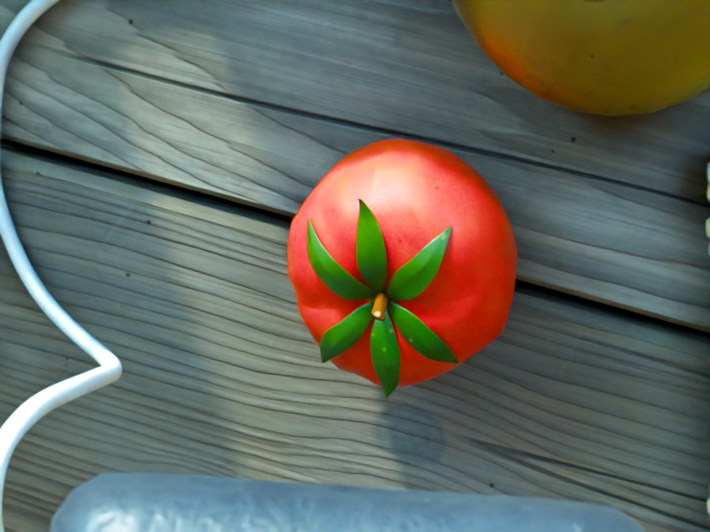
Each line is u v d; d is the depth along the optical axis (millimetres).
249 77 385
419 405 408
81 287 422
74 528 54
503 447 406
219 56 385
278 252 401
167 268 412
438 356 352
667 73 316
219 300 411
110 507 54
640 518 403
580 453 400
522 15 315
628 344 385
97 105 400
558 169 373
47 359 434
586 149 369
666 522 401
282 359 413
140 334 422
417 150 353
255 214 405
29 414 304
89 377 338
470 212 346
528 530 54
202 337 417
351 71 377
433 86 373
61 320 414
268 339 412
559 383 394
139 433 435
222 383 421
